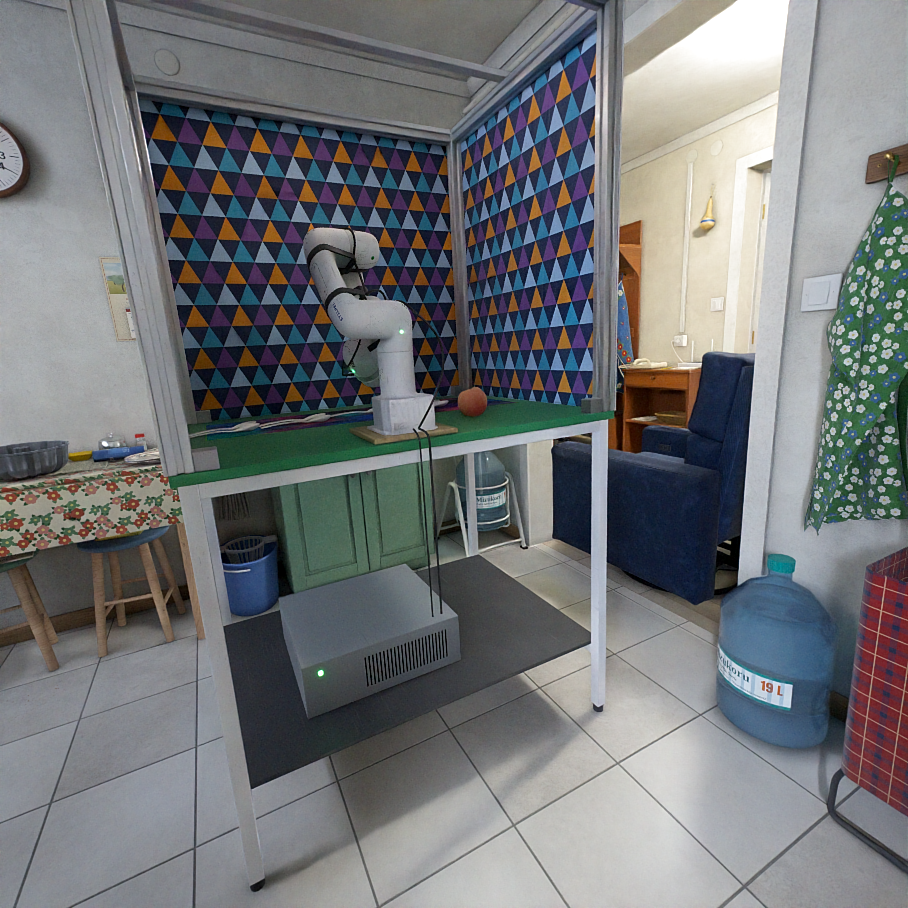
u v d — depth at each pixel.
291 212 1.548
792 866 1.023
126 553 2.158
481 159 1.628
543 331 1.470
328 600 1.468
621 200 3.895
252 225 1.504
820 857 1.038
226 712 0.937
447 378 1.900
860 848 1.053
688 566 1.800
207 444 1.109
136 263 0.748
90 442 2.030
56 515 1.635
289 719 1.191
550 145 1.328
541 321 1.472
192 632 2.017
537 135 1.368
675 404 3.718
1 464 1.600
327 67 2.201
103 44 0.691
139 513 1.744
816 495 1.276
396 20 1.994
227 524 2.333
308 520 2.114
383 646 1.249
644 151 3.553
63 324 1.928
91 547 1.804
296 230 1.563
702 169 3.278
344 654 1.202
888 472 1.165
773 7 2.077
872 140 1.143
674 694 1.512
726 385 1.689
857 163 1.172
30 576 1.906
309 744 1.112
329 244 1.017
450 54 2.241
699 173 3.300
